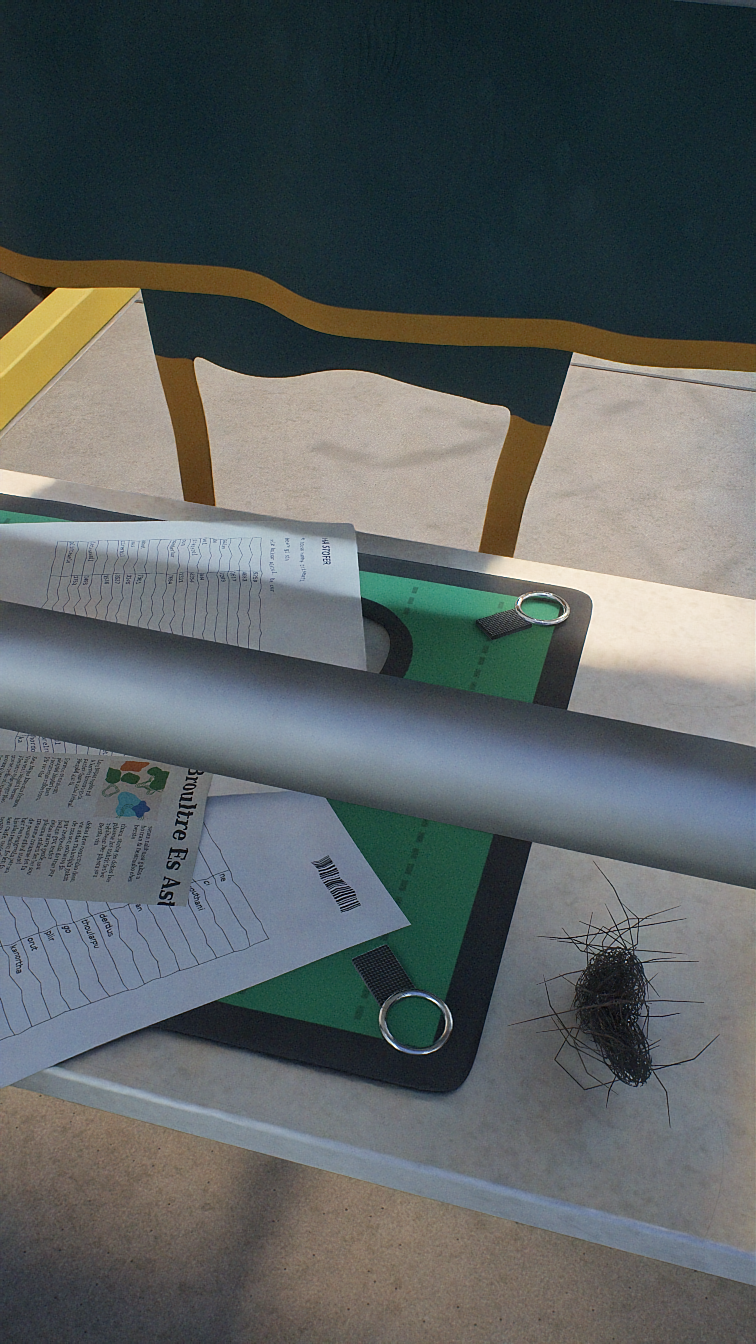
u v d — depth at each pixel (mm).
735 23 730
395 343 955
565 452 1575
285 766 357
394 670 798
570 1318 828
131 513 921
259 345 954
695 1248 544
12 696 371
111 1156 904
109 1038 606
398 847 694
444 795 348
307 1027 612
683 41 741
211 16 819
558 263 843
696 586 1385
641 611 848
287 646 807
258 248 894
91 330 1756
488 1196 562
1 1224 867
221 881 675
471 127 800
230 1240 862
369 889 671
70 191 888
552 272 847
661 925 662
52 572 862
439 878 679
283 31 801
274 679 359
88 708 366
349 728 351
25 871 676
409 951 643
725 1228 547
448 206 826
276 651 803
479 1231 868
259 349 956
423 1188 571
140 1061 601
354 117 803
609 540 1444
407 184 822
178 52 832
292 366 967
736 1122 583
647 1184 561
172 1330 819
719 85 748
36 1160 901
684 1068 602
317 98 804
